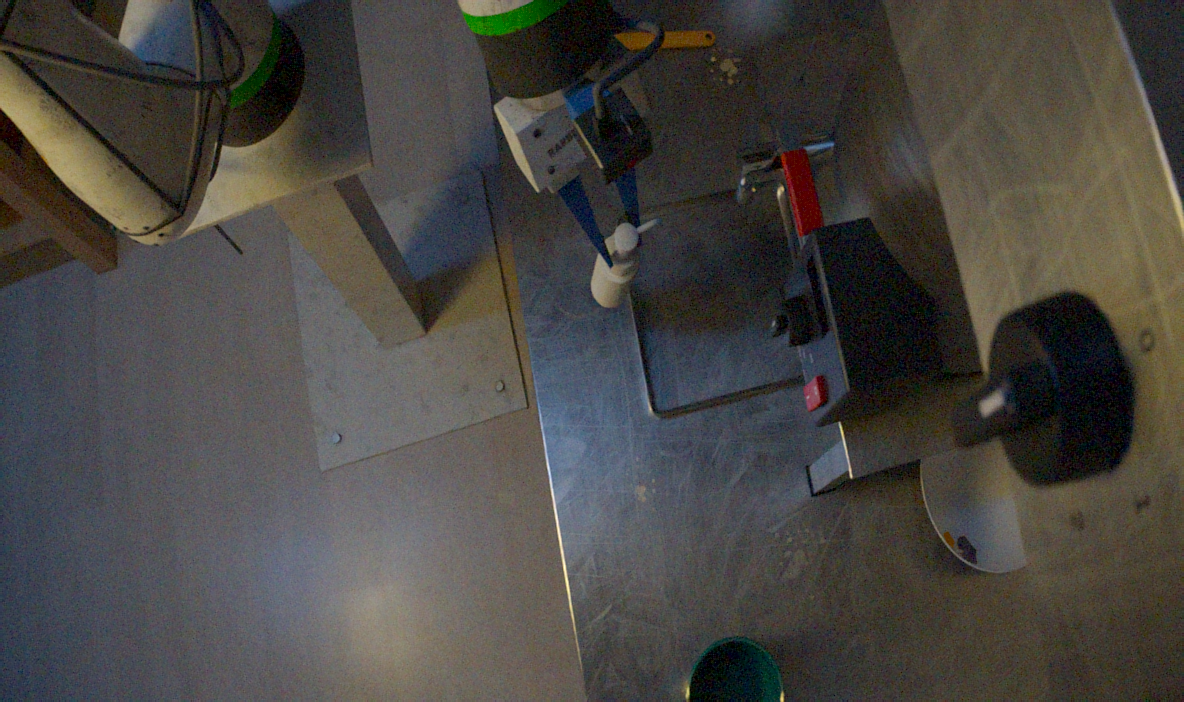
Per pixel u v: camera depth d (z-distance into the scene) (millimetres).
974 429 165
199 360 1910
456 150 2003
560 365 975
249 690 1766
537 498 1846
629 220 783
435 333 1905
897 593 922
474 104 2026
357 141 1033
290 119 1040
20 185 1537
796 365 971
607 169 609
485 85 2036
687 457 954
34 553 1820
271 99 1005
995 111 182
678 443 957
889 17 229
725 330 979
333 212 1312
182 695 1761
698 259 995
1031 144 169
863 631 915
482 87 2035
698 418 962
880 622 916
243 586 1810
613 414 963
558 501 945
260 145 1034
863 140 634
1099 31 137
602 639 916
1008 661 905
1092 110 145
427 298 1921
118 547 1825
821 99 829
